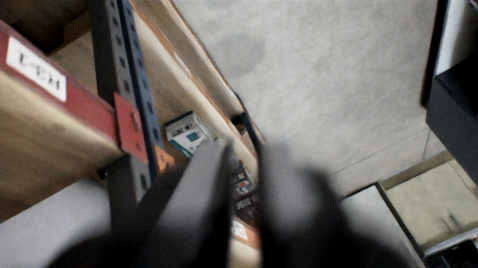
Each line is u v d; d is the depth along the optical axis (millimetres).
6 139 294
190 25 1488
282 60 1849
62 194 985
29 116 283
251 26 1600
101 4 539
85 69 759
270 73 1900
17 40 279
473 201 3465
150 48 772
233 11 1502
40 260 807
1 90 255
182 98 934
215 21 1514
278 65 1870
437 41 2131
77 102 320
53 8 1102
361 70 2150
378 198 3803
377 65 2163
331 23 1748
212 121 1056
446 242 3358
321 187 56
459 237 3336
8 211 377
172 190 56
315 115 2393
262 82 1938
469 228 3372
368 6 1736
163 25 1285
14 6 606
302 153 2783
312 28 1734
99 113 350
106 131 346
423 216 3574
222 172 52
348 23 1787
